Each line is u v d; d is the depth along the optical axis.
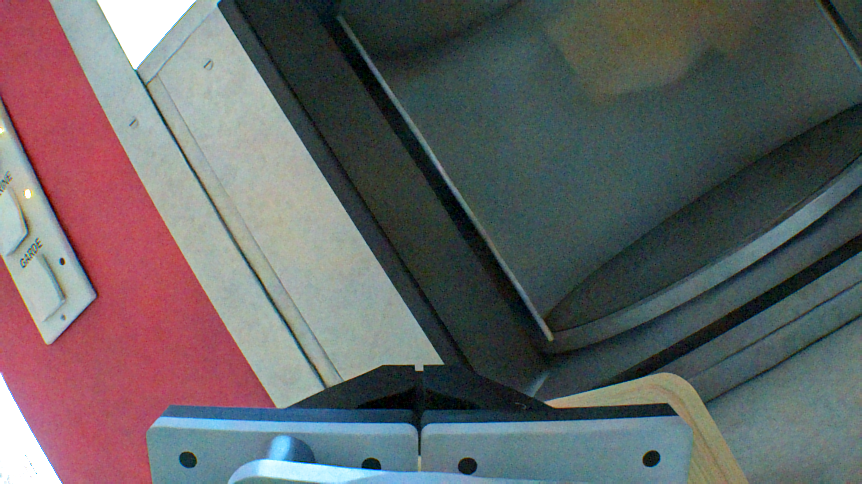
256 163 0.423
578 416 0.113
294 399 0.442
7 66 0.510
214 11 0.415
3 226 0.527
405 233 0.413
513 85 0.724
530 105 0.723
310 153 0.401
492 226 0.638
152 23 0.493
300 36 0.446
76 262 0.505
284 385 0.443
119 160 0.471
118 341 0.507
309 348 0.433
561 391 0.397
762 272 0.353
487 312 0.439
